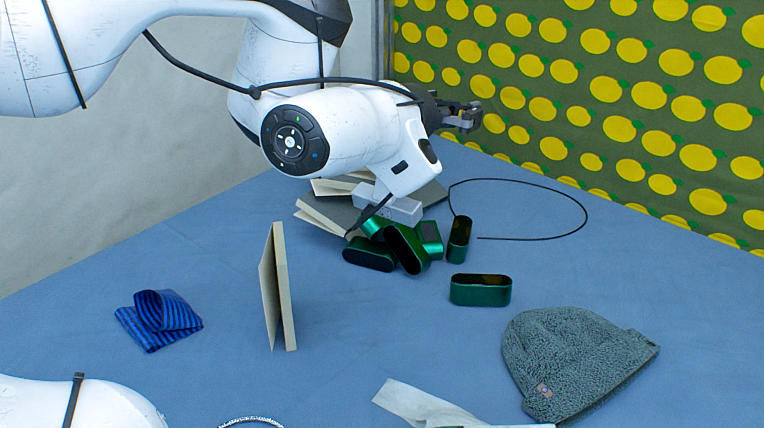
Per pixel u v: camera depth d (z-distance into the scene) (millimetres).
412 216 780
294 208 1313
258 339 1009
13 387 394
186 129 1509
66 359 977
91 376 949
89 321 1044
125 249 1202
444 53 1459
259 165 1722
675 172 1216
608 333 982
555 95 1316
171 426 875
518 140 1424
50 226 1353
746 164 1126
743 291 1099
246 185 1388
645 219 1277
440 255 1152
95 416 400
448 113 786
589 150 1317
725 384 933
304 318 1047
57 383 419
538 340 952
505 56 1356
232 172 1662
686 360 971
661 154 1220
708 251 1191
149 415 422
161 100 1433
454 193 1359
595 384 889
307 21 615
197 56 1458
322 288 1108
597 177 1331
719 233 1210
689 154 1184
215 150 1595
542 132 1374
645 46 1155
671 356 977
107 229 1455
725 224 1195
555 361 929
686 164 1196
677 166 1209
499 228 1253
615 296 1089
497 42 1354
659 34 1130
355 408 898
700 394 918
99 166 1383
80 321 1044
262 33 630
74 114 1301
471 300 1058
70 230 1390
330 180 1154
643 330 1023
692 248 1199
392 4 1489
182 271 1148
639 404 903
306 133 596
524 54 1324
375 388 927
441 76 1493
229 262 1168
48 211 1338
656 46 1142
